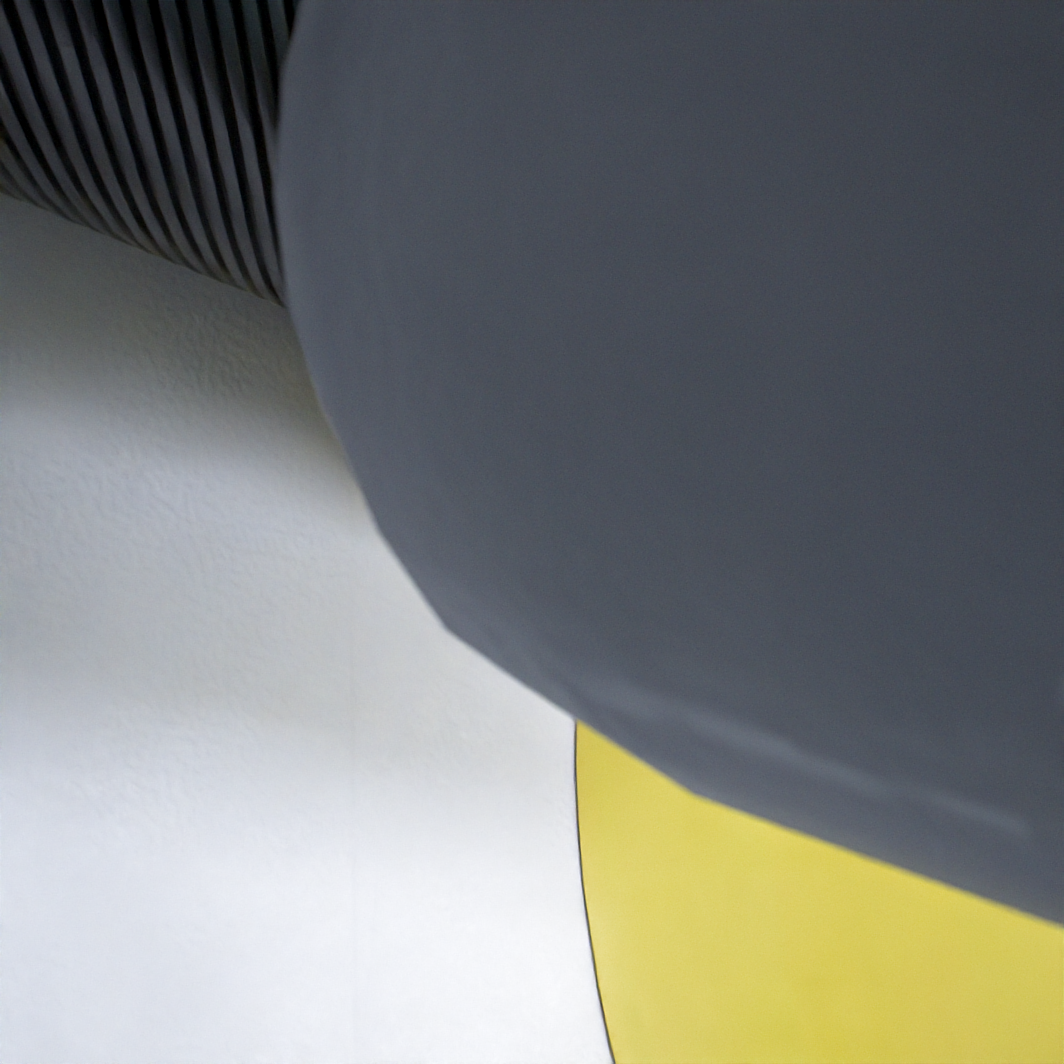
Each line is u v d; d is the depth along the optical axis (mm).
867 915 81
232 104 56
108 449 74
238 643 78
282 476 82
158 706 73
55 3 50
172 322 79
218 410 80
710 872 88
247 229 62
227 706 76
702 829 88
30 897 67
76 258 75
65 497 72
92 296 75
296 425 84
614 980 92
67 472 72
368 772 82
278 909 76
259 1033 74
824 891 83
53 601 70
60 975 67
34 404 72
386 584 86
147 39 52
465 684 89
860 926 82
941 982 79
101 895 69
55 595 70
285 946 76
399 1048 80
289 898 77
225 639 77
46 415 72
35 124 55
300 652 81
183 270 80
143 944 70
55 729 69
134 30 52
